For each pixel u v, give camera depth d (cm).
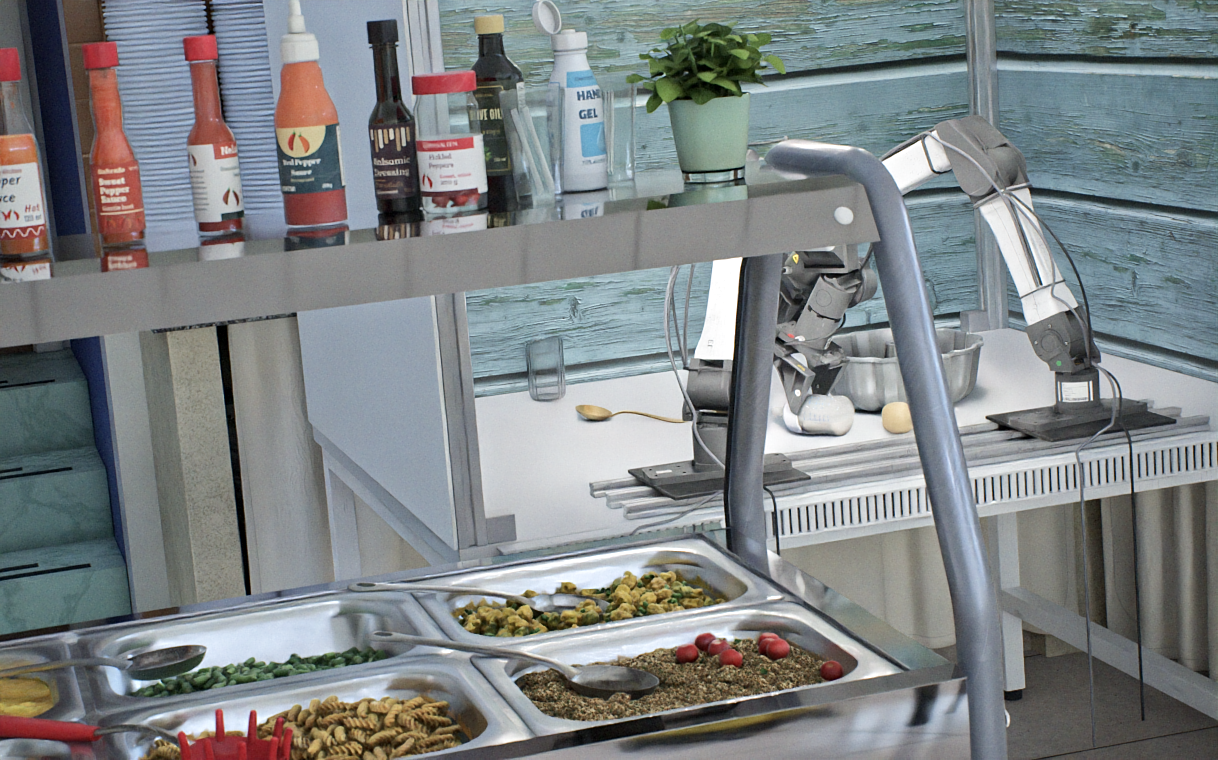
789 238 196.4
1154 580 430.0
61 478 489.0
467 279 188.6
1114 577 446.3
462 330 289.5
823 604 214.3
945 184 417.7
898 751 191.2
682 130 205.2
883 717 190.3
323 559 406.6
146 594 456.0
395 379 314.6
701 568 237.6
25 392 511.7
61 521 490.4
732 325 311.0
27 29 553.2
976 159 327.4
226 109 432.7
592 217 193.4
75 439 516.4
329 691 204.7
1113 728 413.8
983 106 413.3
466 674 203.4
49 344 560.8
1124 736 409.4
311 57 193.8
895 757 191.2
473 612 232.9
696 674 201.8
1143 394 354.1
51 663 215.6
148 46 420.9
